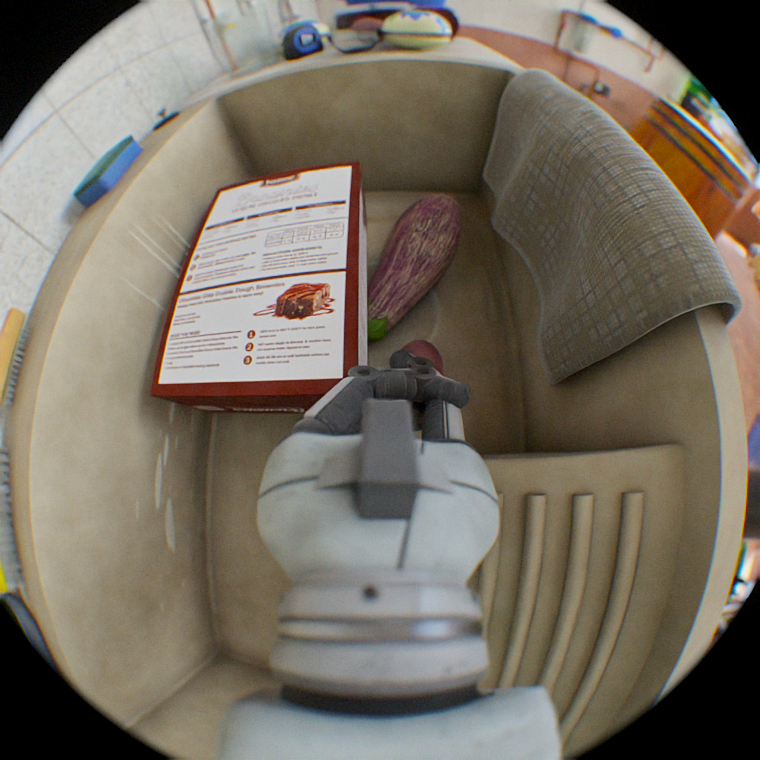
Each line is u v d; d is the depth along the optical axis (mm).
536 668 92
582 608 94
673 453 86
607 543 101
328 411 115
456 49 232
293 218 238
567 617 95
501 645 120
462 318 359
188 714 91
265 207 248
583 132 117
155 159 180
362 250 265
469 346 346
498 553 152
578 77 763
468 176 391
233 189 268
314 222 233
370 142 342
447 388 141
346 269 213
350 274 211
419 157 366
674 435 90
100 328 165
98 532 137
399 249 307
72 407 135
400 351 199
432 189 431
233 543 296
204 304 216
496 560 150
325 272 214
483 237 398
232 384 191
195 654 190
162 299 244
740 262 964
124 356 196
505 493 164
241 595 271
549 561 124
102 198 171
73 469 128
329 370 189
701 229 64
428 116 289
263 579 279
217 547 294
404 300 316
